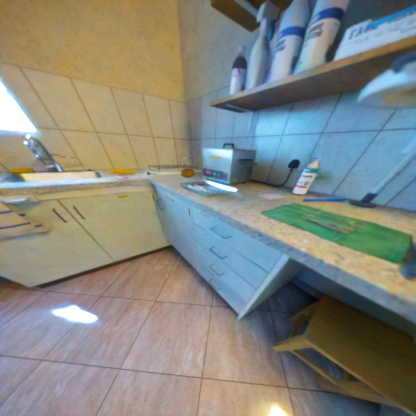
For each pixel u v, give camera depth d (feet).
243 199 1.887
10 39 2.176
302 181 2.016
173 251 4.812
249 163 2.499
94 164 3.623
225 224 1.619
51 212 2.445
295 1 1.372
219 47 2.537
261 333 2.723
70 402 1.907
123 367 2.230
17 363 2.225
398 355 1.475
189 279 3.795
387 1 1.286
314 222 1.258
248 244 1.460
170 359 2.336
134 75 3.052
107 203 2.828
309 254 0.903
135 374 2.166
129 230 3.487
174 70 3.324
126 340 2.544
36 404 1.882
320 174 2.243
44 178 3.049
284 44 1.535
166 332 2.678
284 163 2.579
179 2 2.710
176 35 3.008
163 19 2.794
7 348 2.382
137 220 3.428
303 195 2.184
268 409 1.918
